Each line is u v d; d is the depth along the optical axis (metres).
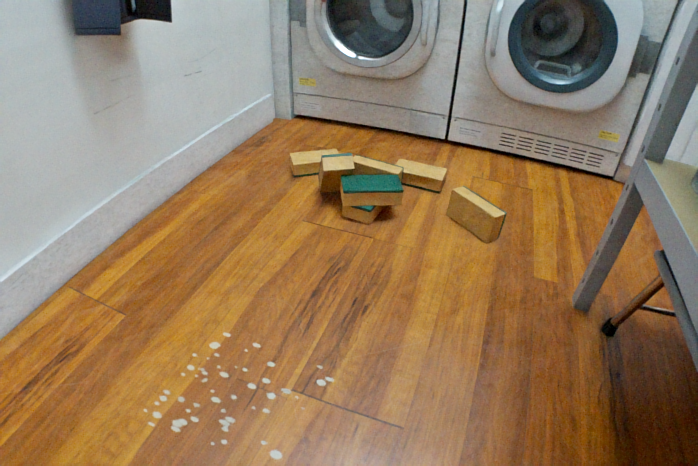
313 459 0.550
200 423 0.586
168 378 0.648
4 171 0.637
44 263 0.752
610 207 1.125
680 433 0.555
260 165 1.265
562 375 0.664
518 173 1.270
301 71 1.458
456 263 0.910
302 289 0.835
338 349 0.716
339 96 1.464
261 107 1.454
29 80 0.638
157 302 0.789
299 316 0.776
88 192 0.845
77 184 0.810
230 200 1.100
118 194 0.919
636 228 1.039
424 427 0.594
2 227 0.656
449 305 0.806
